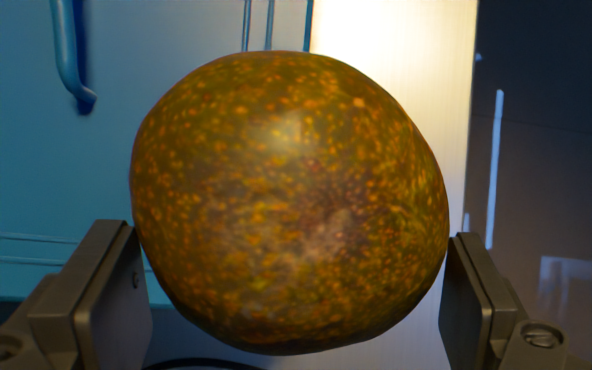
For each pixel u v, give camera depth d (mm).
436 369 516
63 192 300
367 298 126
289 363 473
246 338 123
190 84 114
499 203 1408
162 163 110
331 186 114
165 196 110
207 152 107
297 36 330
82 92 285
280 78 114
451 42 490
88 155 302
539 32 1397
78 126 299
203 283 113
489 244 1410
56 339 98
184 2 309
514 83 1389
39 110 294
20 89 291
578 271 1502
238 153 107
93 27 297
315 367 481
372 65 470
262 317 116
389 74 476
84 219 304
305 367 478
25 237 296
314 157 111
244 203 108
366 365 495
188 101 111
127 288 121
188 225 109
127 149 307
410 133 132
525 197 1430
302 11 330
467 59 496
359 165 117
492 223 1407
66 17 273
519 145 1410
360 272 122
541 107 1419
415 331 506
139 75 306
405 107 483
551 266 1474
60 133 297
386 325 143
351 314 127
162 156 110
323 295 119
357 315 128
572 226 1482
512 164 1409
